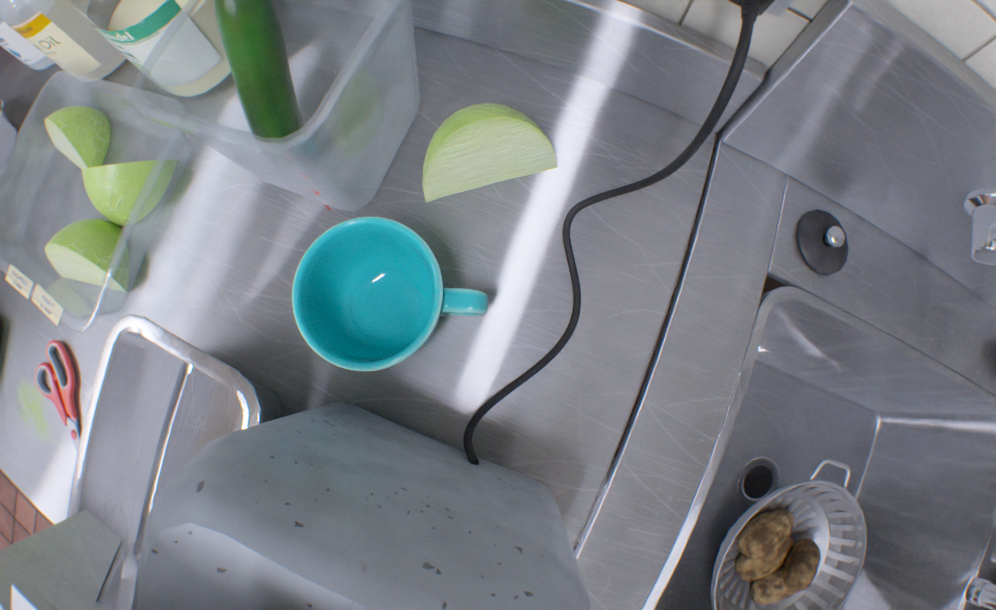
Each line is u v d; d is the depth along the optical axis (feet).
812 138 1.247
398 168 1.480
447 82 1.532
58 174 1.480
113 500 1.122
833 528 2.077
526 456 1.351
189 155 1.487
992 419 1.492
